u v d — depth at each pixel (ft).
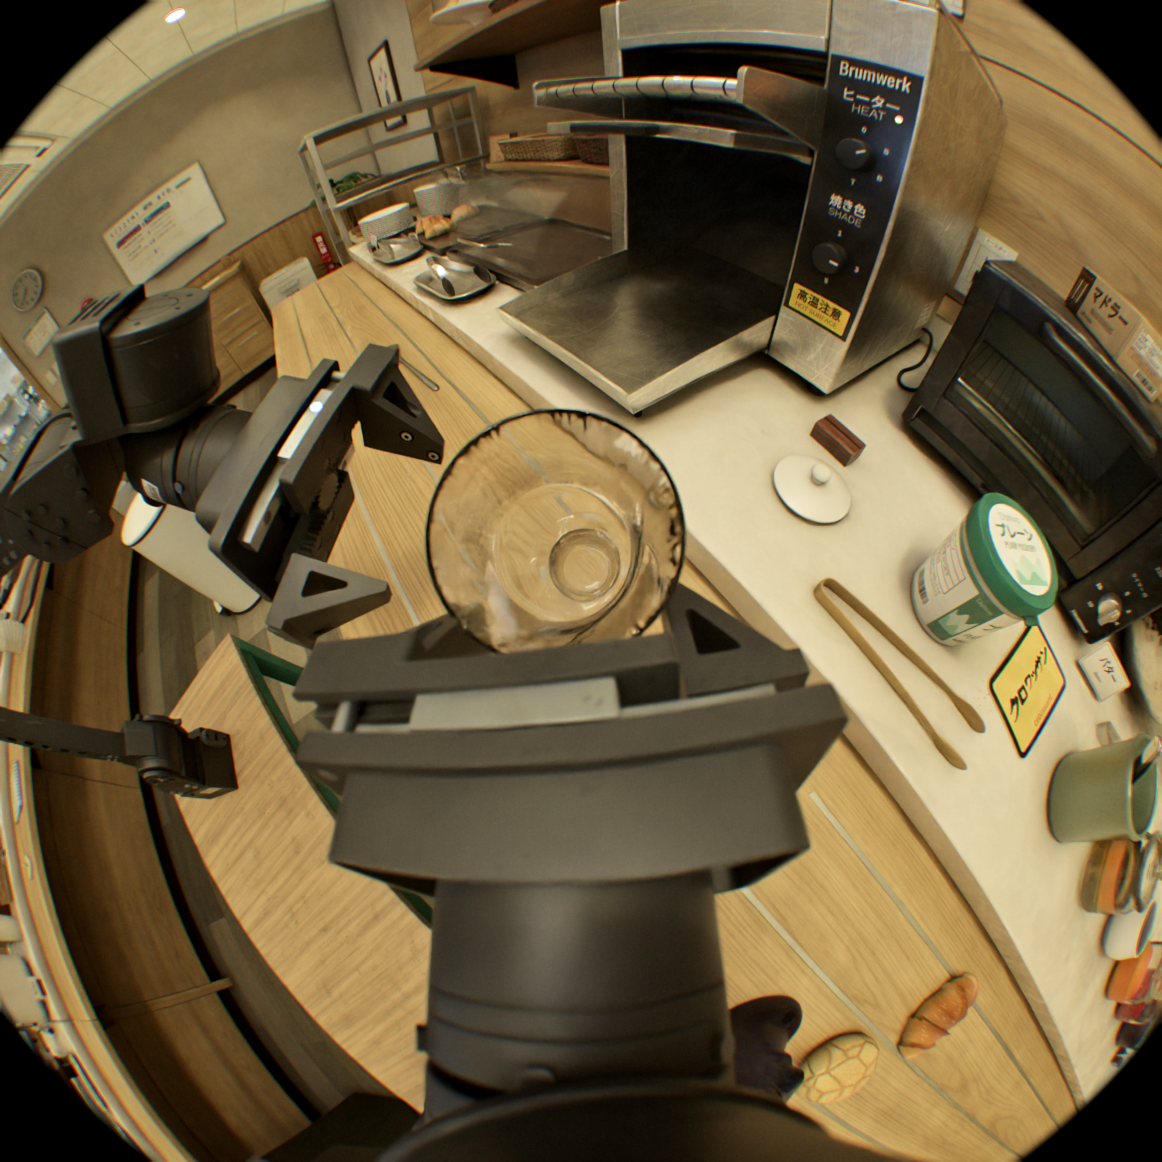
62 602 2.543
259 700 1.641
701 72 0.737
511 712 0.228
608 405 1.270
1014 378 1.001
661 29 0.449
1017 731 0.684
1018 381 0.903
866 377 1.329
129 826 2.234
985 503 0.630
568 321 1.373
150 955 1.285
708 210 1.432
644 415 1.239
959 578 0.682
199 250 4.274
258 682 1.768
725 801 0.172
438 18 0.892
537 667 0.241
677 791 0.181
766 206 1.386
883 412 1.230
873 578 0.939
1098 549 0.579
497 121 2.585
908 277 0.839
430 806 0.191
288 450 0.432
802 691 0.195
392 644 0.275
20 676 1.287
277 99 2.580
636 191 1.202
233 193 3.828
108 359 0.225
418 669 0.253
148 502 0.449
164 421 0.339
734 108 0.833
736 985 0.646
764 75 0.344
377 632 1.143
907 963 0.568
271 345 6.656
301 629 0.484
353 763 0.202
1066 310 0.471
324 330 2.191
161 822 2.879
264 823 1.357
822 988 0.596
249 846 1.295
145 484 0.391
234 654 1.763
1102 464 0.739
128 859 1.919
